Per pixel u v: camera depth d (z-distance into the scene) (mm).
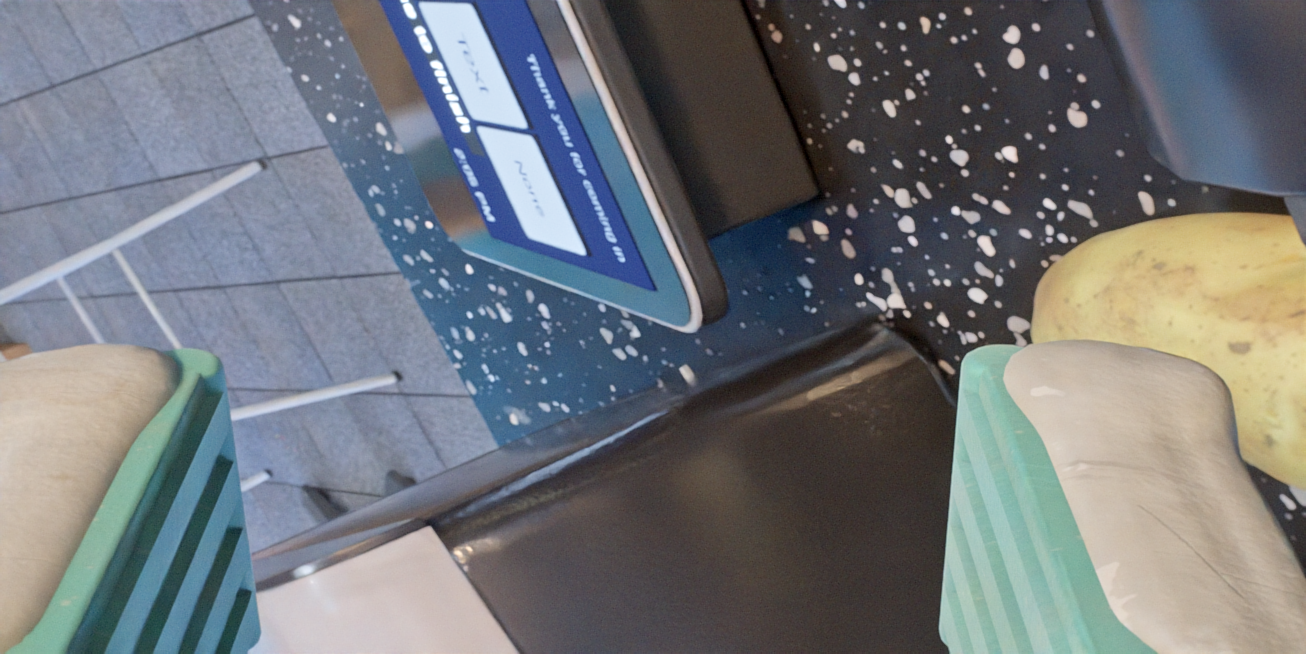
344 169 697
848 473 483
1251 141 198
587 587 454
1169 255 366
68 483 109
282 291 3080
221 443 124
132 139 3211
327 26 651
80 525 107
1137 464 111
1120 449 112
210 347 3447
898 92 461
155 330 3613
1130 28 208
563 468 463
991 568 116
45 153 3557
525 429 698
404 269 703
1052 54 419
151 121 3114
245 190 2982
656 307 492
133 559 107
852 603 476
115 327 3775
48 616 100
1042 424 116
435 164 602
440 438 2926
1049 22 415
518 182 533
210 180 3061
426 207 666
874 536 482
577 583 453
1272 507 441
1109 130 418
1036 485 110
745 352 567
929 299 493
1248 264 357
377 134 665
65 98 3340
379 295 2824
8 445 114
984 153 450
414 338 2812
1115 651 97
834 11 463
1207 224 367
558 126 485
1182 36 200
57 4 3155
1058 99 425
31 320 4162
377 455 3140
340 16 610
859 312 517
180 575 115
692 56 476
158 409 118
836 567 477
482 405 714
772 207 491
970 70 440
